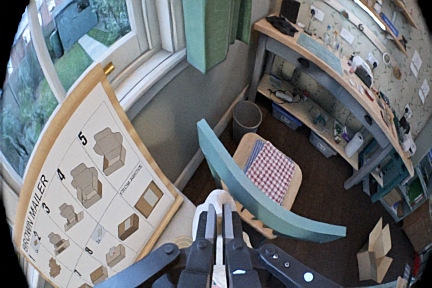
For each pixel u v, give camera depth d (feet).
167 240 1.139
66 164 0.511
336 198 3.884
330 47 3.189
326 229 0.771
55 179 0.438
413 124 1.754
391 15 1.087
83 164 0.615
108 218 0.771
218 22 1.245
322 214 3.664
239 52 3.451
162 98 1.969
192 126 3.088
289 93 4.912
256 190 0.894
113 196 0.803
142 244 1.008
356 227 3.346
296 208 3.772
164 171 2.811
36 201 0.278
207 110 3.376
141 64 1.628
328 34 3.115
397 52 1.518
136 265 0.181
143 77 1.511
